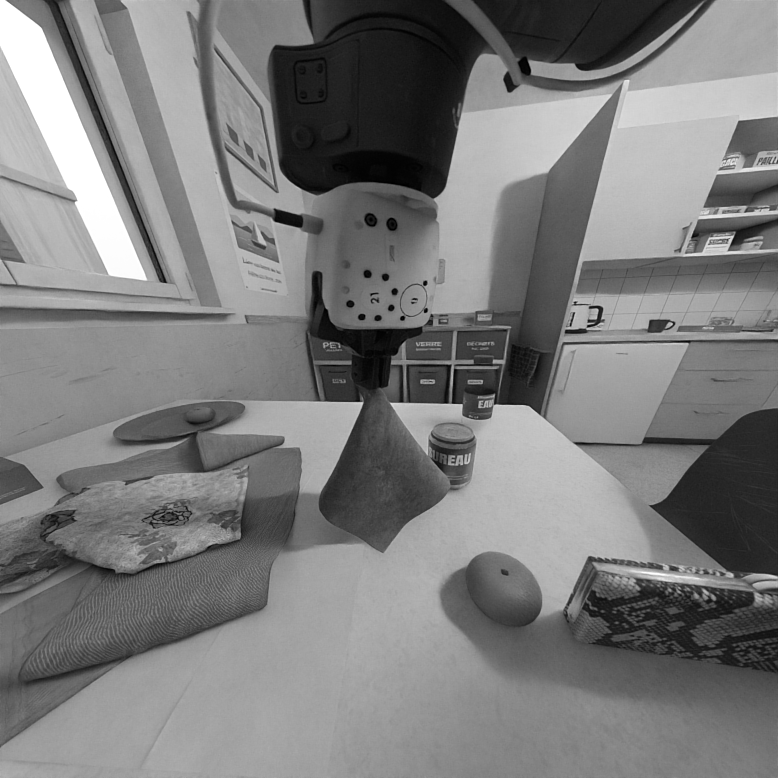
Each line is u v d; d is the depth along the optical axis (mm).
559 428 1560
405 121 122
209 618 194
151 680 174
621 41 137
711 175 1185
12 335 509
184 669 179
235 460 441
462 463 333
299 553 266
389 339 215
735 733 146
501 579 203
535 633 194
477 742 145
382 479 255
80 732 152
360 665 179
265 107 1292
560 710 156
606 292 1705
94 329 636
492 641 190
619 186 1241
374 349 207
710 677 169
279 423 615
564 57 146
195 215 910
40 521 278
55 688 169
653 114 1336
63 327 582
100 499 320
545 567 245
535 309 1625
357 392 1916
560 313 1326
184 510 316
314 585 234
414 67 113
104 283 688
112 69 698
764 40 1081
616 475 1306
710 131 1125
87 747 147
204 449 424
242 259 1145
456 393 1813
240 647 190
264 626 203
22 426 524
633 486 1219
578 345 1338
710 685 165
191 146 890
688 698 160
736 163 1239
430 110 123
